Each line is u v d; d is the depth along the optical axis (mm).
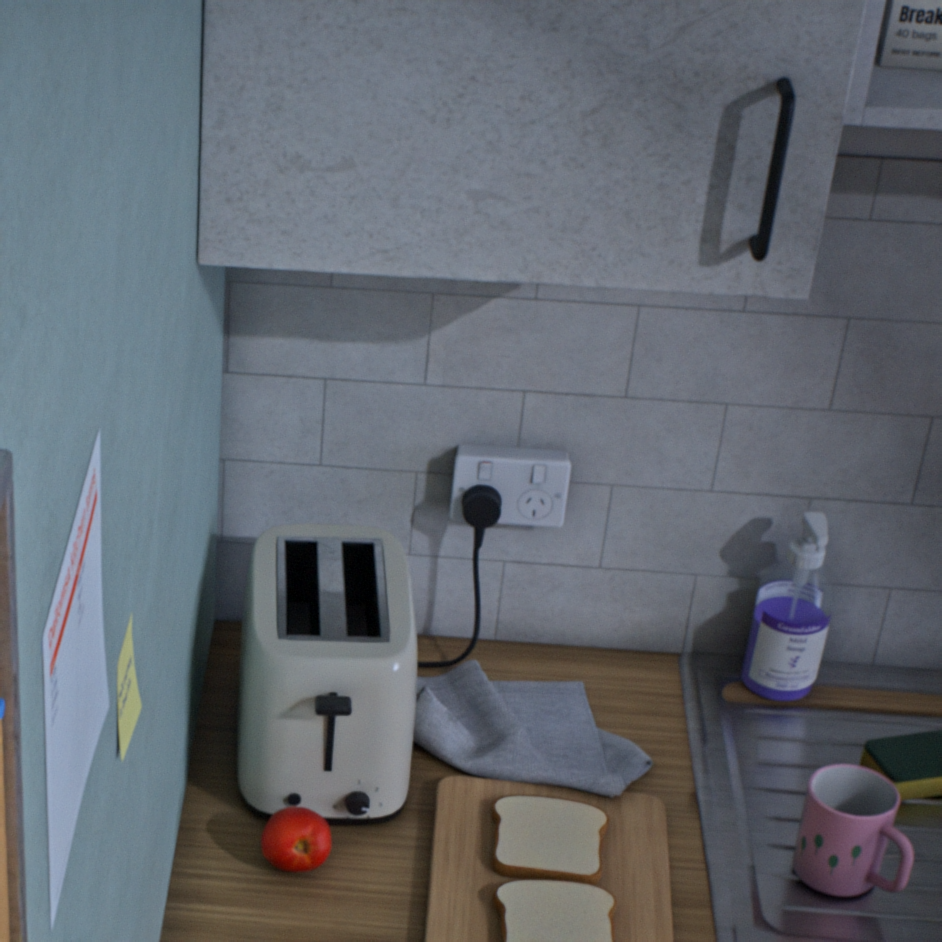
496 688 2315
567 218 1776
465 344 2199
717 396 2201
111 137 1223
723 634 2360
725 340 2165
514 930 1967
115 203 1264
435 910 2007
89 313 1187
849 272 2110
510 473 2243
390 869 2079
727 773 2203
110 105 1208
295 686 2035
